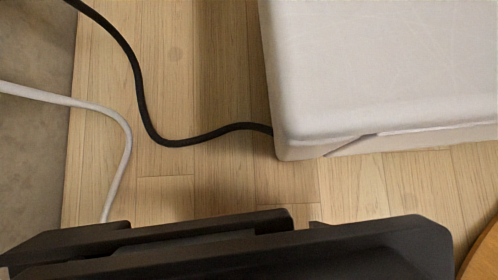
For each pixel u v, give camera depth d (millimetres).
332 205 154
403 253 56
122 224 82
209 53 181
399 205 151
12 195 143
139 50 187
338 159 159
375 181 154
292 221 72
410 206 150
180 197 165
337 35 62
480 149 151
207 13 186
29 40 159
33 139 158
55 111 175
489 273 132
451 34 59
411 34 60
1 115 140
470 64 58
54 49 178
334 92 60
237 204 160
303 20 64
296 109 61
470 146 152
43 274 56
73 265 58
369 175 155
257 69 175
